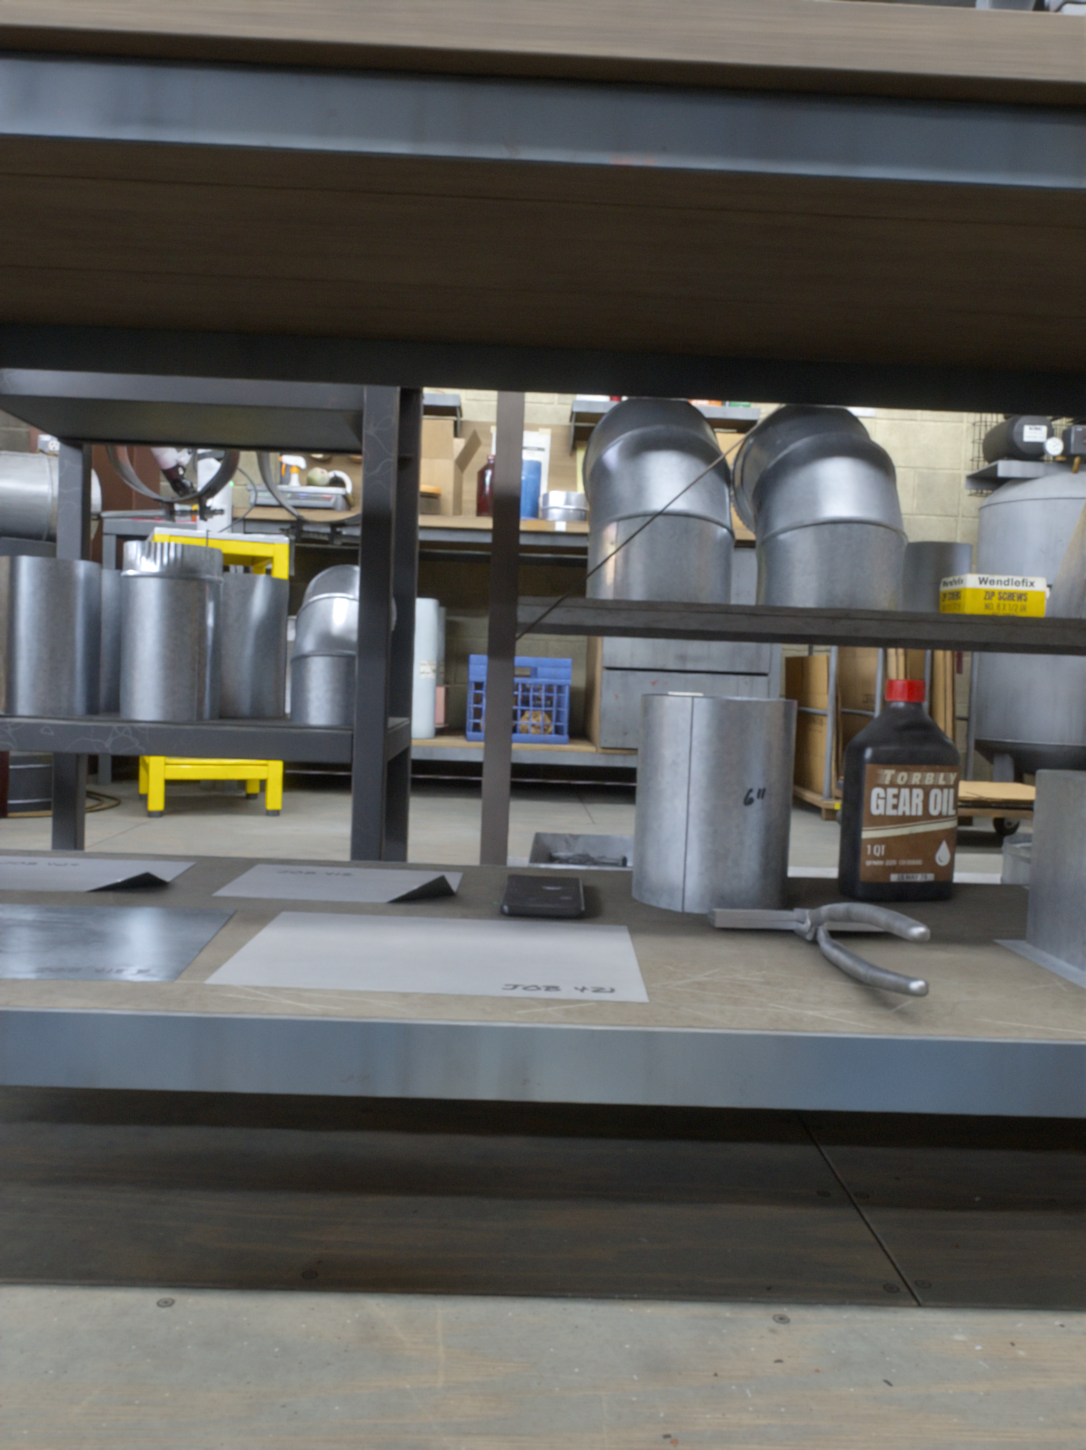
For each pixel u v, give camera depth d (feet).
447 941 3.002
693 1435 2.122
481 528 11.832
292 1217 2.892
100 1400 2.155
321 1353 2.328
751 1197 3.106
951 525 14.540
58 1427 2.075
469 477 14.244
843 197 2.738
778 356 4.106
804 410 5.494
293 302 3.708
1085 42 2.180
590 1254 2.767
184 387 4.775
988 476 13.652
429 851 8.686
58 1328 2.378
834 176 2.255
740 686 12.018
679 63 2.169
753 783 3.485
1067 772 3.119
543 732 12.354
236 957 2.758
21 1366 2.247
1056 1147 3.528
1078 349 3.879
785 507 5.139
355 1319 2.454
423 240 3.123
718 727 3.465
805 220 2.884
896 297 3.431
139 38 2.156
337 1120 3.516
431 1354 2.340
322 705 5.032
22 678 4.852
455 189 2.781
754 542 12.000
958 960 3.025
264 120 2.222
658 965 2.848
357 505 14.228
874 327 3.728
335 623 5.094
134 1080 2.312
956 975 2.867
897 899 3.785
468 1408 2.174
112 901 3.334
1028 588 5.066
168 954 2.760
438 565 14.410
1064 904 3.014
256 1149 3.285
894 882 3.775
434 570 14.412
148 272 3.482
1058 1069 2.357
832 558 4.989
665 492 5.010
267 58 2.210
